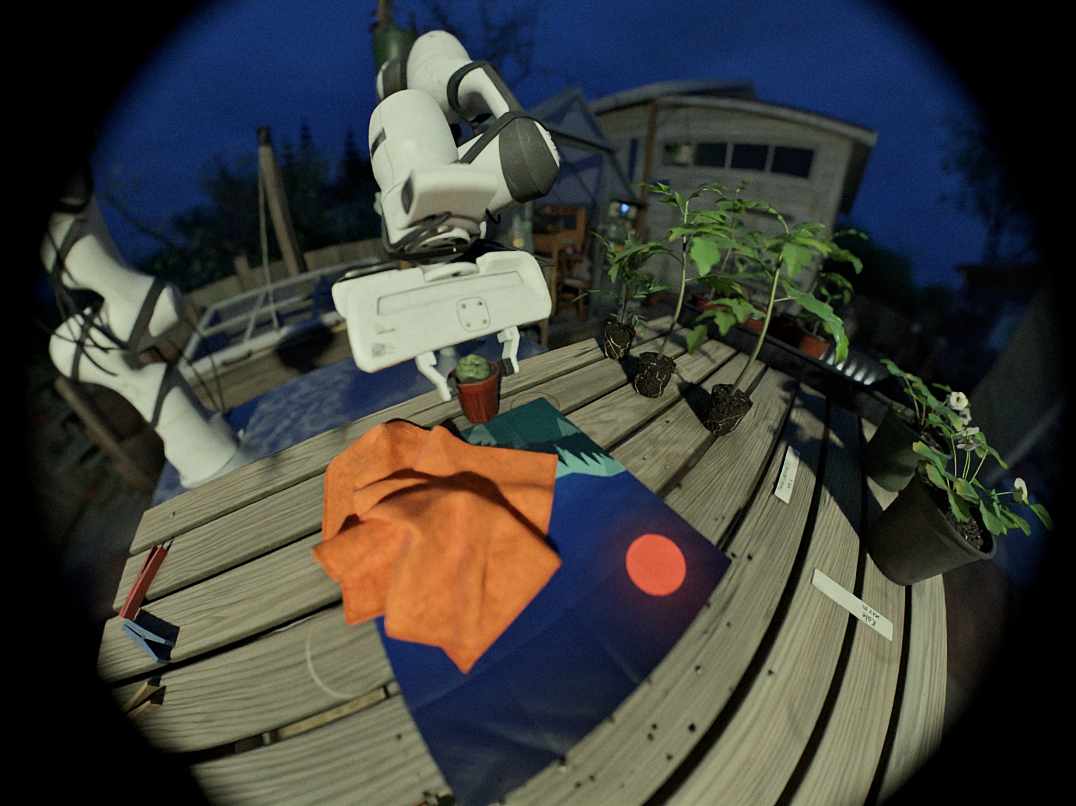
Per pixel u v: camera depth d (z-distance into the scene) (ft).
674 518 0.616
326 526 0.532
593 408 0.996
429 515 0.480
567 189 8.647
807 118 3.955
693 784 0.165
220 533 0.433
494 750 0.233
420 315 0.642
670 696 0.303
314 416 1.562
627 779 0.193
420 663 0.340
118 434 1.538
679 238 10.219
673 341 1.569
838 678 0.235
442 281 0.669
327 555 0.395
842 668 0.246
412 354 0.640
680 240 10.219
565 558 0.539
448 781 0.180
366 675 0.304
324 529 0.525
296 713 0.202
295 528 0.516
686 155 5.216
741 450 0.819
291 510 0.555
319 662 0.295
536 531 0.585
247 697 0.181
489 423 0.896
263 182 9.805
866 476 0.669
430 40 0.619
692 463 2.950
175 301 0.692
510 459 0.763
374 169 0.552
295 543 0.485
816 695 0.223
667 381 1.005
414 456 0.749
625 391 1.095
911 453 0.484
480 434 0.851
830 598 0.378
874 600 0.328
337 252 4.907
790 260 0.388
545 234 10.168
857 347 10.725
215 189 7.776
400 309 0.618
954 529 0.198
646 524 0.606
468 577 0.429
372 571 0.465
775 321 1.794
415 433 0.830
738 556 0.521
